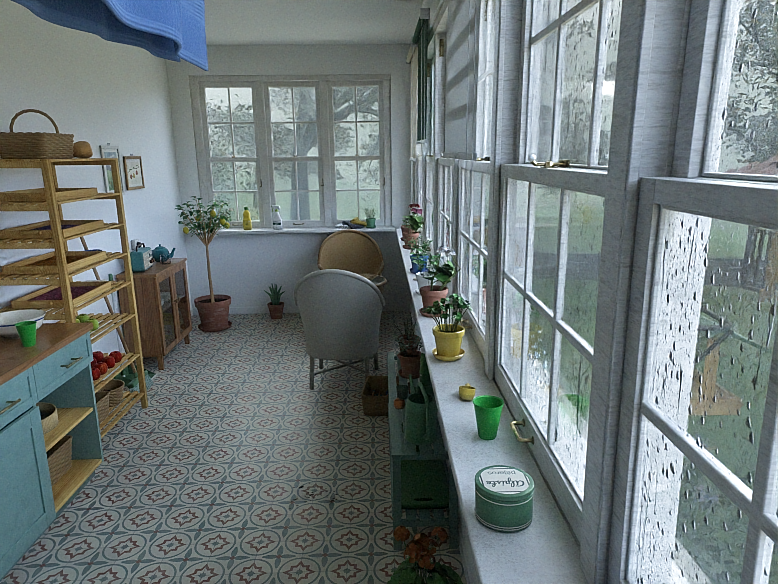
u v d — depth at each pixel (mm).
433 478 2814
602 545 1026
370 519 2804
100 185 4385
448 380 2032
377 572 2456
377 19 4714
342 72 5847
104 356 3944
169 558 2568
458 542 2621
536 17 1711
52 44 3807
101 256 3549
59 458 2998
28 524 2545
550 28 1533
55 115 3812
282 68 5830
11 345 2713
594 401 1022
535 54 1735
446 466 2973
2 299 3246
